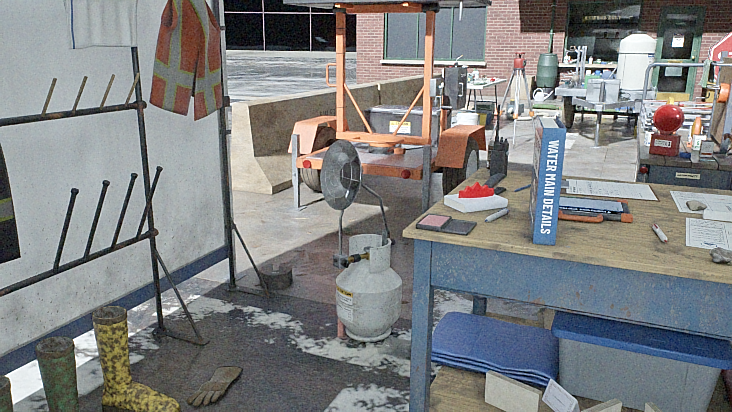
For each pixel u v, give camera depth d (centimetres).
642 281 140.9
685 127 497.5
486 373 183.4
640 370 178.0
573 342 183.7
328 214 477.4
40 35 221.4
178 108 269.1
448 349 206.5
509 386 178.5
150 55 273.3
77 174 243.8
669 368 174.1
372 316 266.4
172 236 301.3
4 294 205.4
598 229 161.8
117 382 216.7
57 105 231.5
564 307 150.1
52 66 227.3
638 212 178.3
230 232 323.3
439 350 205.9
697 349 171.3
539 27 1438.8
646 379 178.2
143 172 260.8
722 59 433.9
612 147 792.6
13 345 226.4
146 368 252.1
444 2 443.4
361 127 742.2
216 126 323.0
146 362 256.8
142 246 282.5
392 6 466.0
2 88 210.2
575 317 190.7
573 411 181.3
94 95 247.3
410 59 1595.7
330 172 265.5
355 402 229.5
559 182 144.1
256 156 538.7
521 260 151.6
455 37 1539.8
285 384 241.1
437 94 470.8
